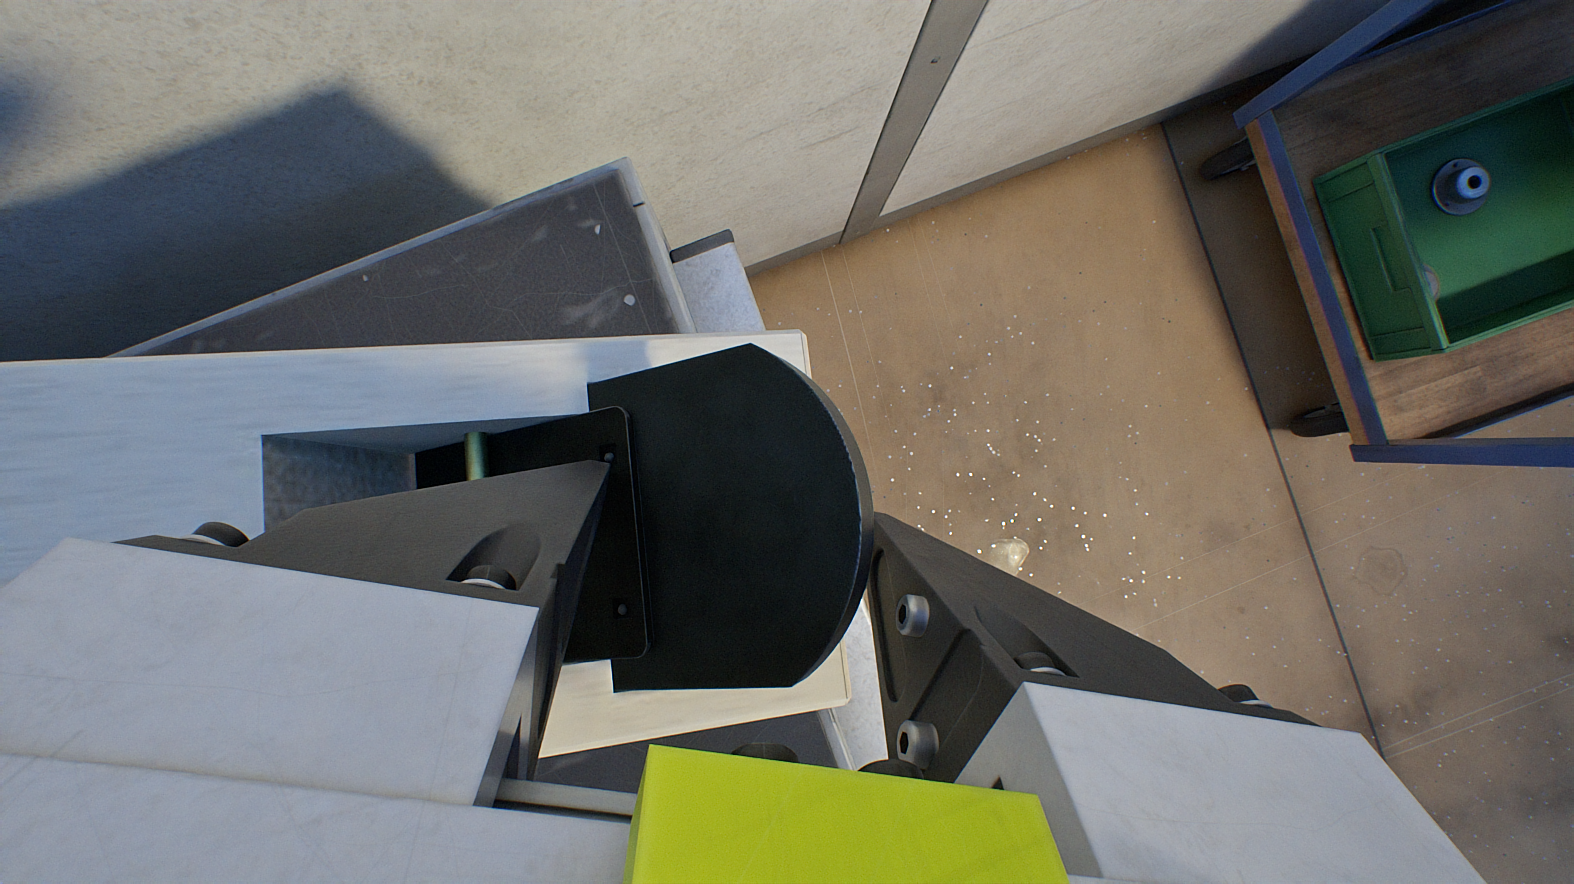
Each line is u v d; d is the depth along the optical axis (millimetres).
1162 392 1282
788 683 116
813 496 116
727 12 497
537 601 71
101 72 359
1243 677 1294
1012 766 73
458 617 64
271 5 357
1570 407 1267
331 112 450
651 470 130
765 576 119
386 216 602
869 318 1289
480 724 56
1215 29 890
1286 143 1070
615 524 130
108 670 53
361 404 128
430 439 145
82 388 119
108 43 344
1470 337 956
